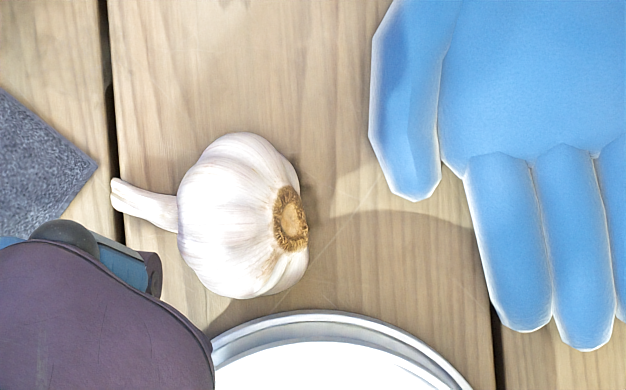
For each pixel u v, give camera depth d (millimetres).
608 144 564
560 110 560
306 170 595
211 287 556
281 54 595
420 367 525
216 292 558
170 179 594
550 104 560
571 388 598
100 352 384
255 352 524
